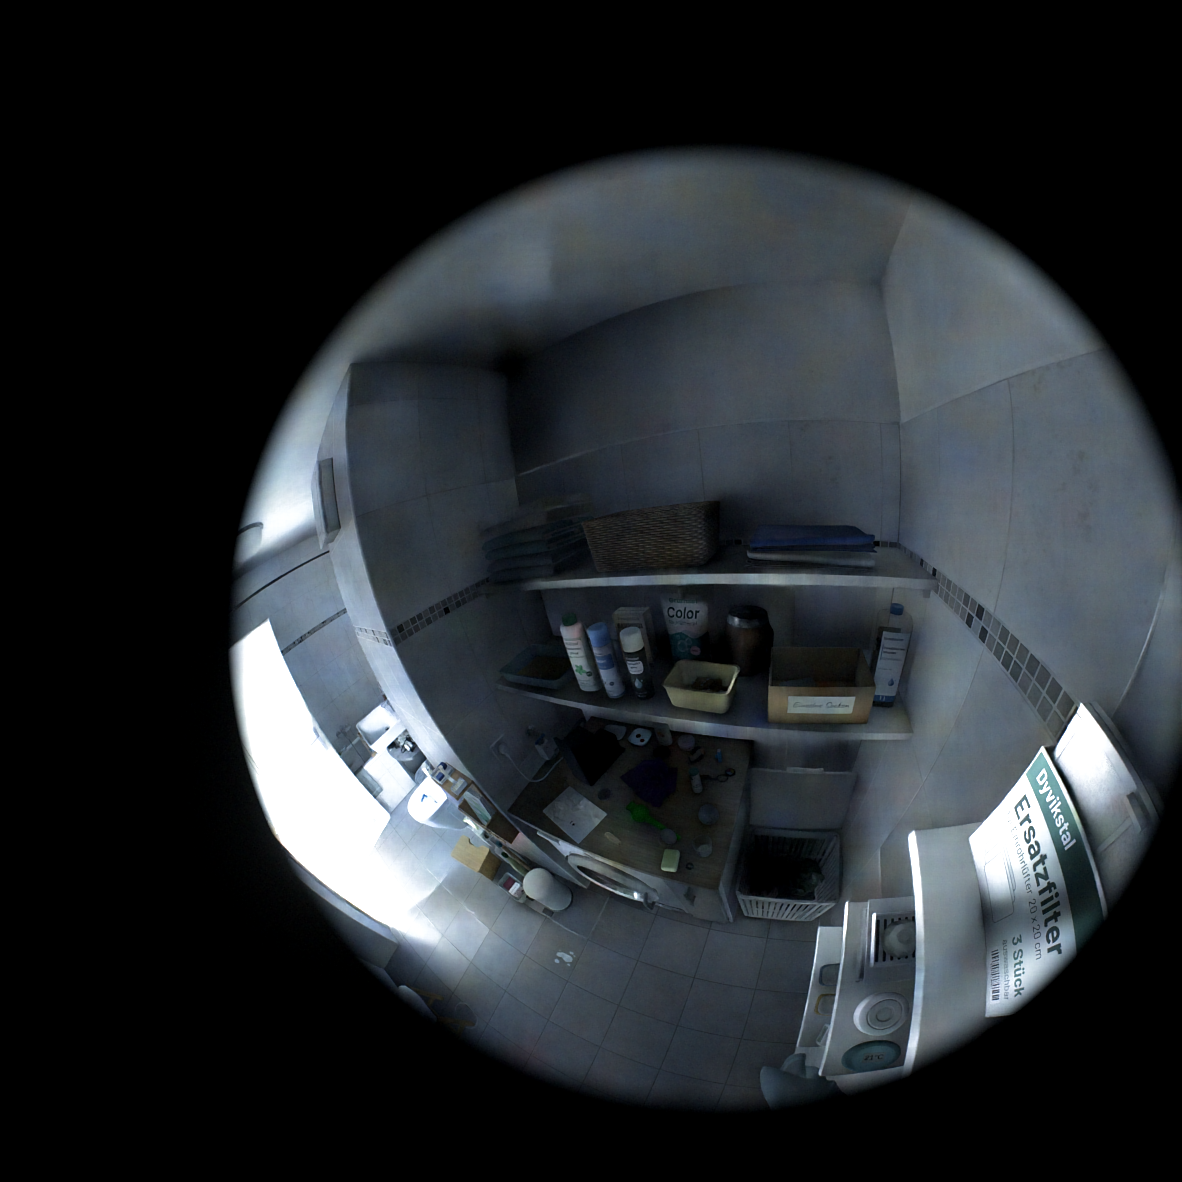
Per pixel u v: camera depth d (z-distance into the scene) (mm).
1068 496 148
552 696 849
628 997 708
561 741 974
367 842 969
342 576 557
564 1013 540
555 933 988
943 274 169
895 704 688
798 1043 218
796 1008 629
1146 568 63
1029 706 228
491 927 902
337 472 335
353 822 917
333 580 1335
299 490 407
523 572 801
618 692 823
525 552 762
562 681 876
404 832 1287
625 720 1386
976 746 333
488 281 246
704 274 451
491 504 863
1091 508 119
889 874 519
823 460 717
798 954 910
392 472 464
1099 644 126
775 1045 445
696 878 722
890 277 329
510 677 912
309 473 393
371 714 1411
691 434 764
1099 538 116
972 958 91
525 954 814
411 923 652
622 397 751
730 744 1226
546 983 684
